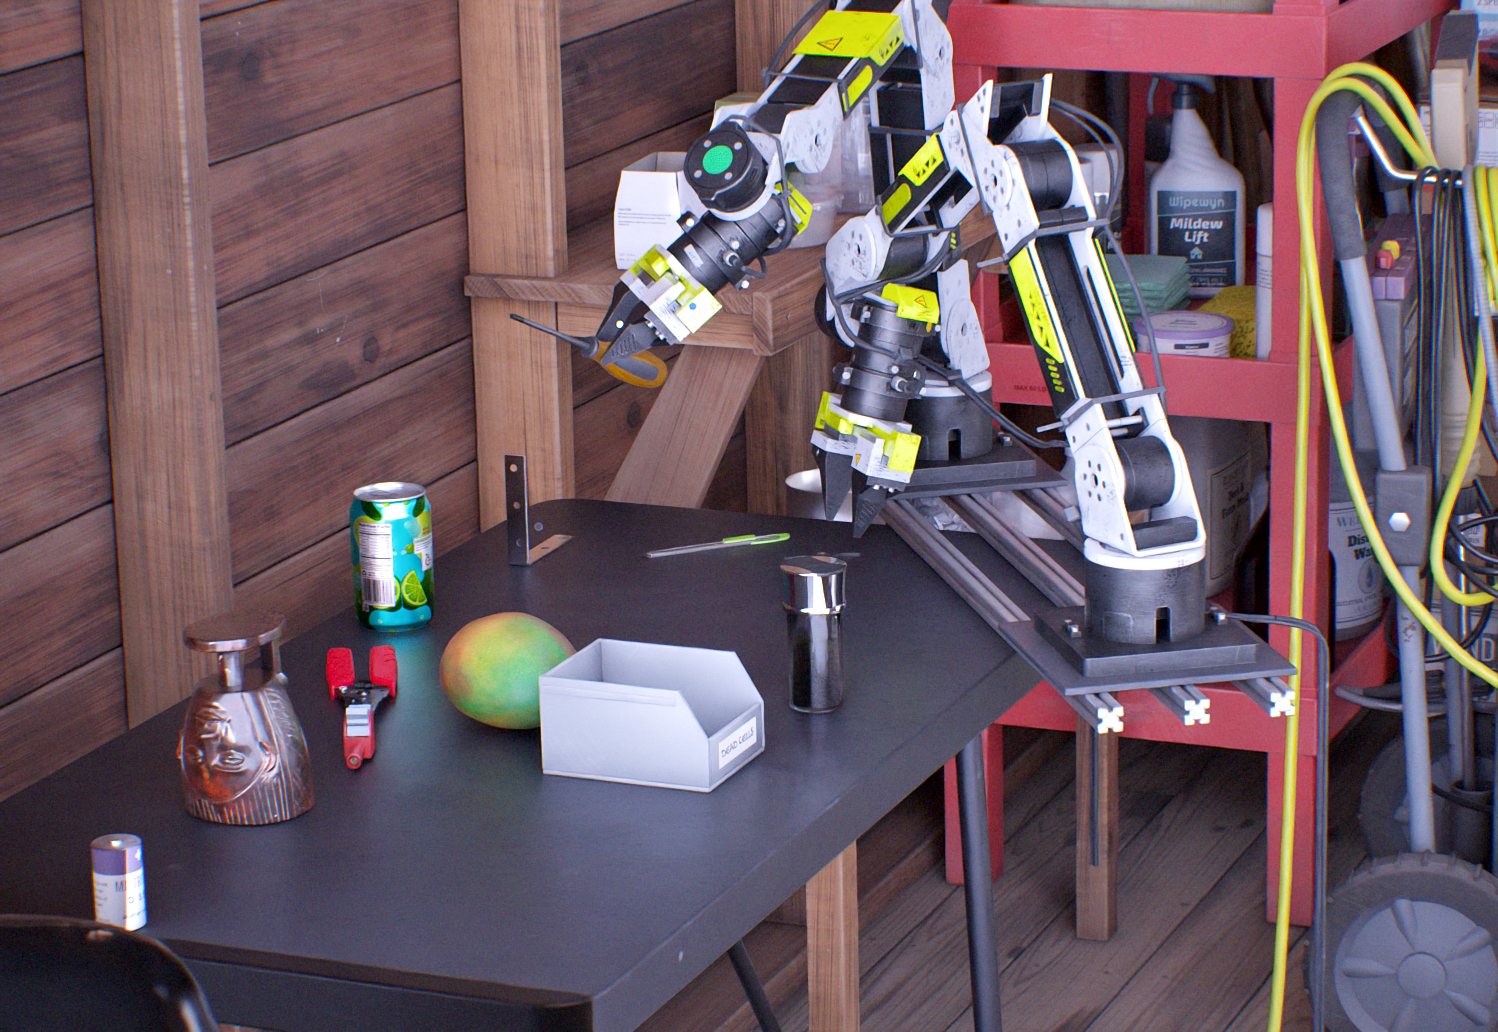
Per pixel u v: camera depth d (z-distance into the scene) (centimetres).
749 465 461.0
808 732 315.8
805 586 317.2
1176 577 321.0
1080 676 319.1
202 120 329.5
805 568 318.2
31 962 184.4
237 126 352.2
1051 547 365.0
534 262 391.4
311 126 364.0
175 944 275.0
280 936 276.0
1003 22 465.9
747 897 286.3
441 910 280.1
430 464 390.8
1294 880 479.1
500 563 364.1
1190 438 524.7
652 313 340.7
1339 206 417.9
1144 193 532.1
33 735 330.6
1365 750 542.3
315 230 366.4
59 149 326.9
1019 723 487.2
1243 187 514.8
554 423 394.9
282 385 363.2
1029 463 378.4
